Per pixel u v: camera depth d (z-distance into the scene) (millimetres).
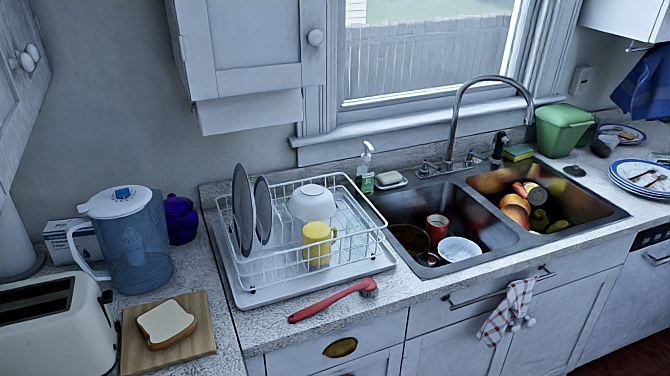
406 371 1381
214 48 958
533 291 1438
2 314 857
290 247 1318
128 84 1219
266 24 975
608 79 1965
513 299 1286
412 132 1666
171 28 1091
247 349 1019
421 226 1710
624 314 1823
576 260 1446
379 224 1420
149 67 1218
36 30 1056
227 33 953
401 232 1632
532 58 1747
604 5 1608
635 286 1727
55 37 1101
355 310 1117
